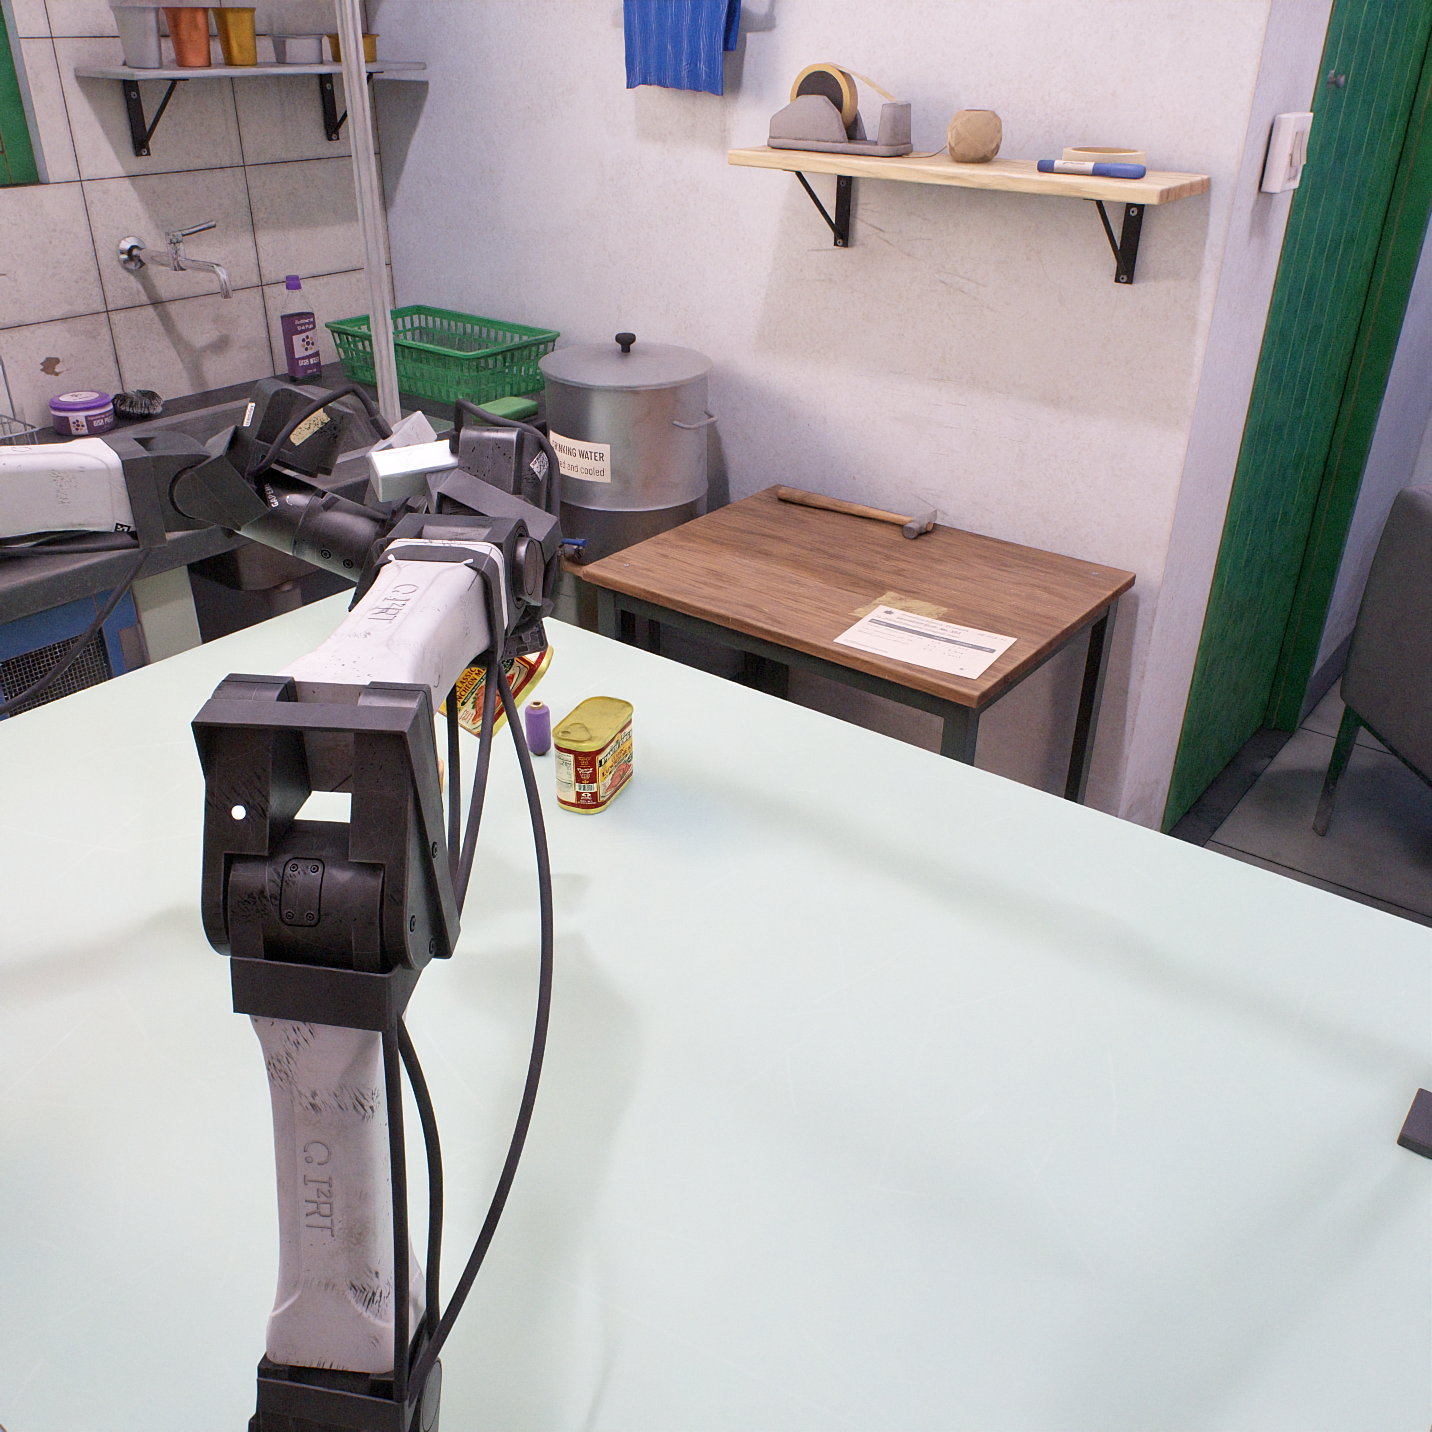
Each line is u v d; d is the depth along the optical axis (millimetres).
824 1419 767
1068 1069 1021
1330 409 2656
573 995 1090
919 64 1804
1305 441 2571
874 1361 800
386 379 1747
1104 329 1786
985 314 1882
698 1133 959
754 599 1767
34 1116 966
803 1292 842
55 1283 841
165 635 1804
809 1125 967
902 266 1932
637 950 1143
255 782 557
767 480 2231
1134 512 1857
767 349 2131
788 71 1926
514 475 810
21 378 2101
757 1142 952
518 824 1315
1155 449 1805
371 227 1657
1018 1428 763
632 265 2235
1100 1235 884
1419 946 1161
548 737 1424
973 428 1960
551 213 2300
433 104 2372
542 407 2289
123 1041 1036
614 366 1993
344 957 570
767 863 1261
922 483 2049
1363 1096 1000
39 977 1102
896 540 1968
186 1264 855
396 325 2511
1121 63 1648
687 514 2102
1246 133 1592
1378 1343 815
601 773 1314
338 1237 601
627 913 1189
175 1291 837
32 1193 904
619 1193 910
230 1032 1046
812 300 2046
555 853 1271
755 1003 1084
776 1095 993
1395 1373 797
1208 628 2139
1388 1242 882
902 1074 1014
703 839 1295
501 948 1143
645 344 2120
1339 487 2778
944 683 1556
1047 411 1879
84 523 927
